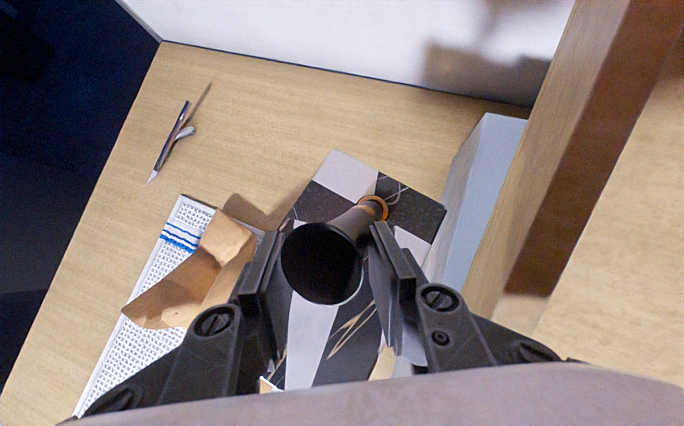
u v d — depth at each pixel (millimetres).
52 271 746
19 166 935
